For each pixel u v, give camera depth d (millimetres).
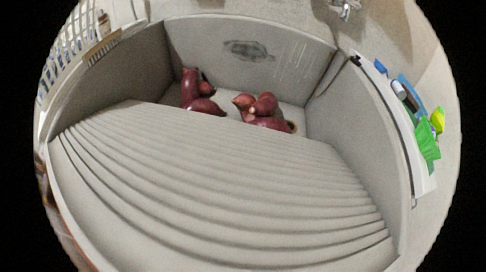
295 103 566
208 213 104
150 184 106
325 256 73
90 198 54
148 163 134
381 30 184
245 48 398
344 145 266
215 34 362
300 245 88
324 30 303
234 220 104
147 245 56
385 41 207
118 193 82
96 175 80
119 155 119
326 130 363
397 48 189
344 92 290
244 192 137
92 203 53
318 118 427
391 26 138
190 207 104
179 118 263
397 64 241
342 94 299
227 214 106
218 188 135
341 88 305
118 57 207
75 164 65
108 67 186
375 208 125
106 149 117
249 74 490
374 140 173
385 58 262
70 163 56
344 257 67
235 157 187
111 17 212
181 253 62
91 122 147
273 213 120
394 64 252
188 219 90
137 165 120
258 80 506
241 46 393
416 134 111
